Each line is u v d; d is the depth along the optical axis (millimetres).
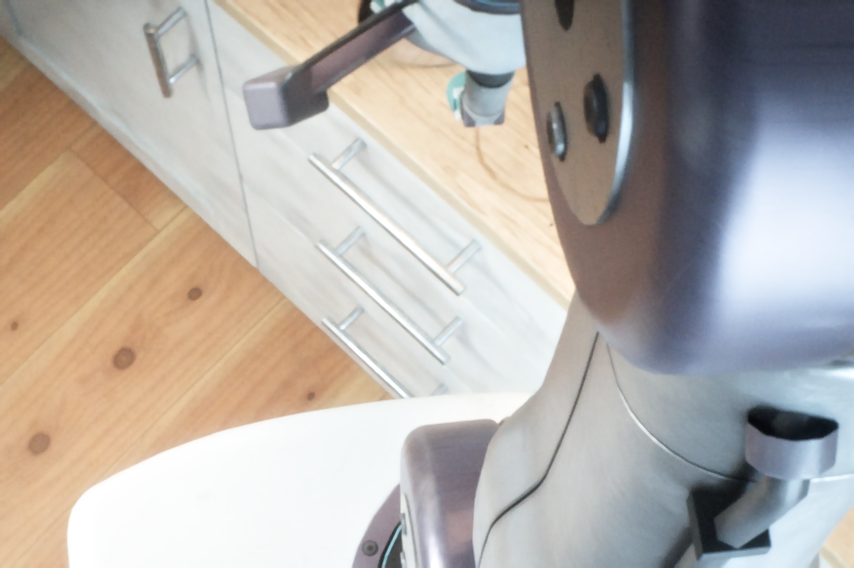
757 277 123
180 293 1952
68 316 1947
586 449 255
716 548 217
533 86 178
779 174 114
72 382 1933
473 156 1056
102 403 1929
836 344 137
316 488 542
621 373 217
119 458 1917
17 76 2004
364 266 1454
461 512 385
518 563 311
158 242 1964
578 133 149
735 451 201
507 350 1306
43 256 1960
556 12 151
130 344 1941
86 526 541
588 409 249
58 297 1951
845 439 193
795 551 251
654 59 117
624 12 121
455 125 1060
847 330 133
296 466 543
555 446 284
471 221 1067
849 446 196
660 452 218
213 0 1100
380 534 538
